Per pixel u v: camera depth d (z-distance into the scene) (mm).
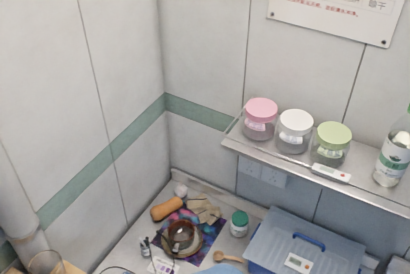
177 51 1289
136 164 1442
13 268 1053
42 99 951
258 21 1076
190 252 1449
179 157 1630
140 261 1444
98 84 1108
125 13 1103
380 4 892
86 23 989
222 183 1588
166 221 1561
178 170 1671
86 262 1377
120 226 1498
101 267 1428
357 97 1063
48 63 929
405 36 910
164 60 1342
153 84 1355
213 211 1546
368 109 1067
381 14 903
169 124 1534
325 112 1142
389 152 956
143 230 1536
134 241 1502
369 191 1013
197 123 1449
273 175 1365
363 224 1331
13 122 900
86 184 1221
